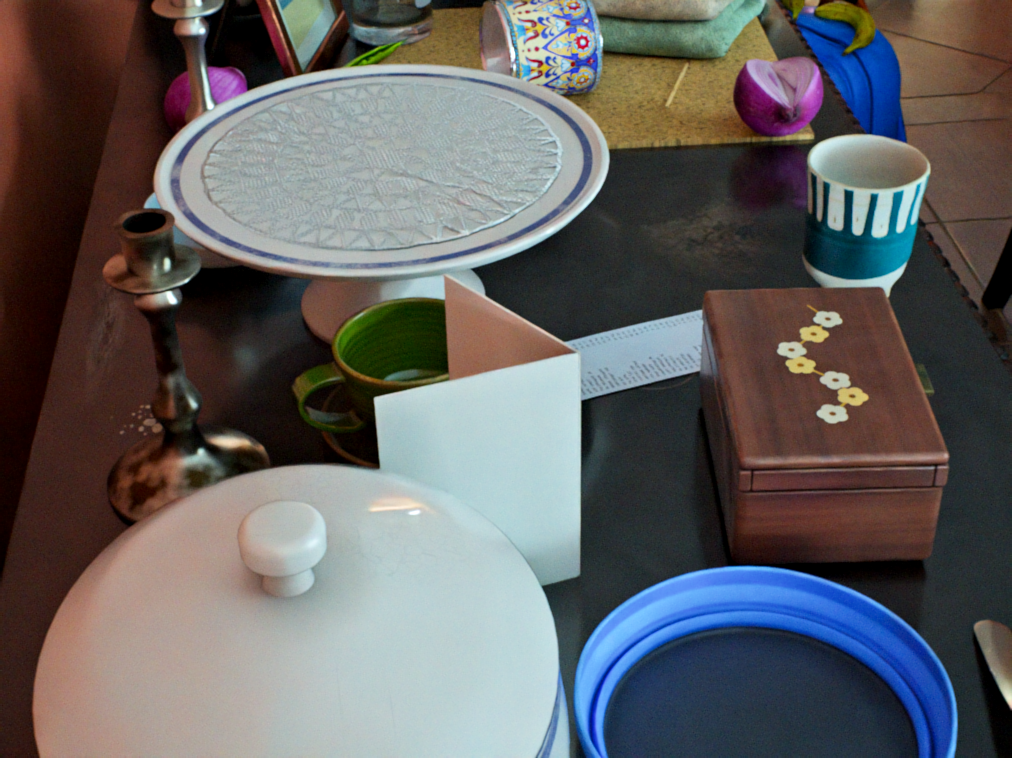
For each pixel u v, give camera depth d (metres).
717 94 1.369
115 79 1.878
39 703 0.626
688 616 0.835
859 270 1.063
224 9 1.407
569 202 0.995
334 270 0.930
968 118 3.478
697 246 1.168
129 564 0.660
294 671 0.591
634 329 1.077
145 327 1.097
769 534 0.859
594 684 0.794
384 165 1.039
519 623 0.641
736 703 0.791
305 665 0.593
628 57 1.437
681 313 1.094
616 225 1.196
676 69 1.413
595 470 0.955
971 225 3.097
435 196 1.006
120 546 0.685
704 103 1.355
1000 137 3.400
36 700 0.629
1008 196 3.188
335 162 1.044
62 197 1.516
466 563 0.655
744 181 1.248
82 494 0.949
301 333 1.086
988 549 0.888
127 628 0.625
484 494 0.823
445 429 0.791
